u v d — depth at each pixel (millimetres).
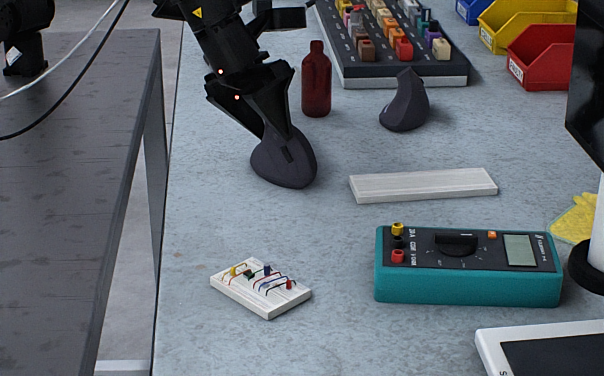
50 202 983
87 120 1191
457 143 1174
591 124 613
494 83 1376
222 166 1114
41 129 1167
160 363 767
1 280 840
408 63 1347
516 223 983
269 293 846
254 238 957
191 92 1342
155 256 1729
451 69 1346
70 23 4844
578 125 638
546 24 1408
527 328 767
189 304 847
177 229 975
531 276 822
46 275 849
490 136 1195
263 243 948
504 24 1479
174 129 1218
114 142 1126
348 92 1338
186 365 765
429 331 807
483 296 835
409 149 1157
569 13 1472
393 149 1157
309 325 817
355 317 828
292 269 902
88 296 818
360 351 782
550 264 835
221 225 982
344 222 987
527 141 1181
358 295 860
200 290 869
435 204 1024
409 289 839
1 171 1054
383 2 1565
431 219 992
